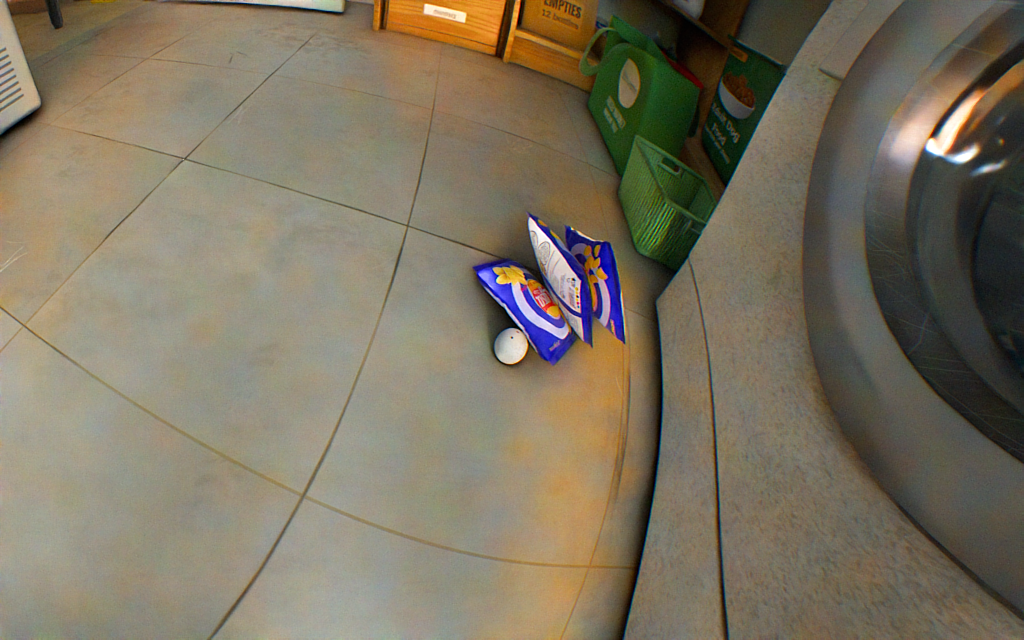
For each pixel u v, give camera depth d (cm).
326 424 35.9
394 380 37.8
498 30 90.2
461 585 20.0
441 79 85.6
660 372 24.4
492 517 24.2
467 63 92.5
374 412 35.8
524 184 55.7
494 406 32.7
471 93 79.7
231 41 114.4
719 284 13.9
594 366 31.0
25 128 90.3
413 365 38.5
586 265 30.5
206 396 40.1
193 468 34.5
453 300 43.3
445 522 25.7
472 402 33.8
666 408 18.8
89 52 125.1
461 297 43.3
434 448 31.5
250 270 51.6
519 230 48.9
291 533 28.6
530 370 34.1
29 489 33.7
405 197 57.4
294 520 29.5
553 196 52.5
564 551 16.7
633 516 13.4
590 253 29.6
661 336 26.4
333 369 40.1
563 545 17.4
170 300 49.8
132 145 77.1
